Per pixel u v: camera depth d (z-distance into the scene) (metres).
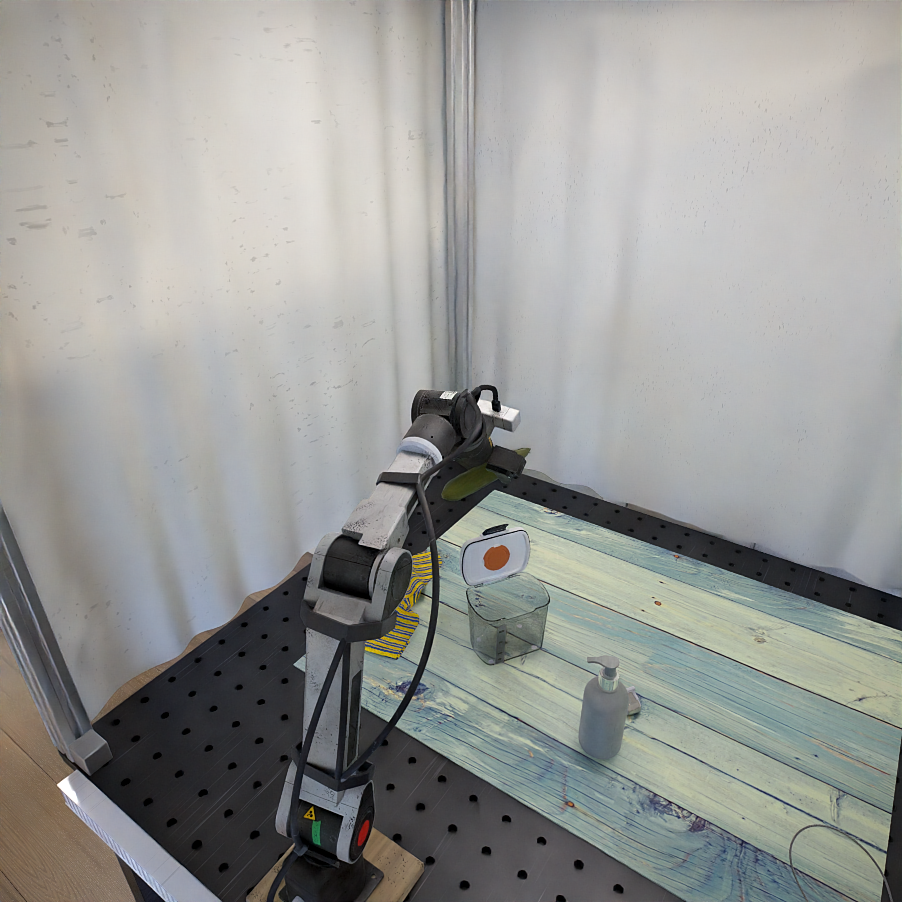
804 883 0.817
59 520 0.931
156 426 1.001
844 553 1.312
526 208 1.377
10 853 1.614
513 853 0.855
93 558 0.987
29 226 0.785
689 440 1.388
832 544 1.309
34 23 0.741
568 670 1.110
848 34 0.978
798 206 1.101
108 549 0.997
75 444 0.909
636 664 1.119
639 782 0.935
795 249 1.128
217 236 0.999
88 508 0.954
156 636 1.108
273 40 0.989
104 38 0.806
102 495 0.960
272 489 1.238
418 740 1.000
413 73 1.241
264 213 1.071
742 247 1.186
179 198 0.939
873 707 1.039
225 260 1.024
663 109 1.154
